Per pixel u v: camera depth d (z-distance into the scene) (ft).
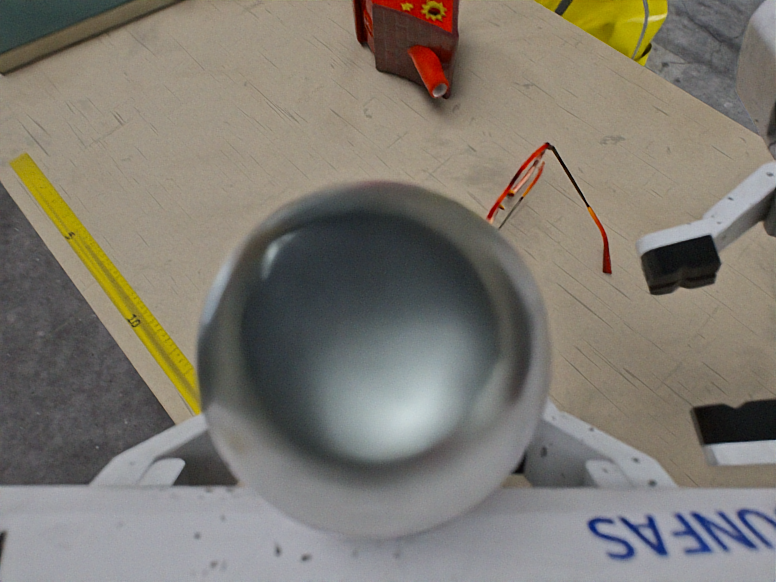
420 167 1.429
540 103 1.506
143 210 1.412
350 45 1.644
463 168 1.421
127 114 1.565
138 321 1.271
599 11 4.514
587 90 1.518
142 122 1.548
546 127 1.468
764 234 1.292
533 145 1.443
